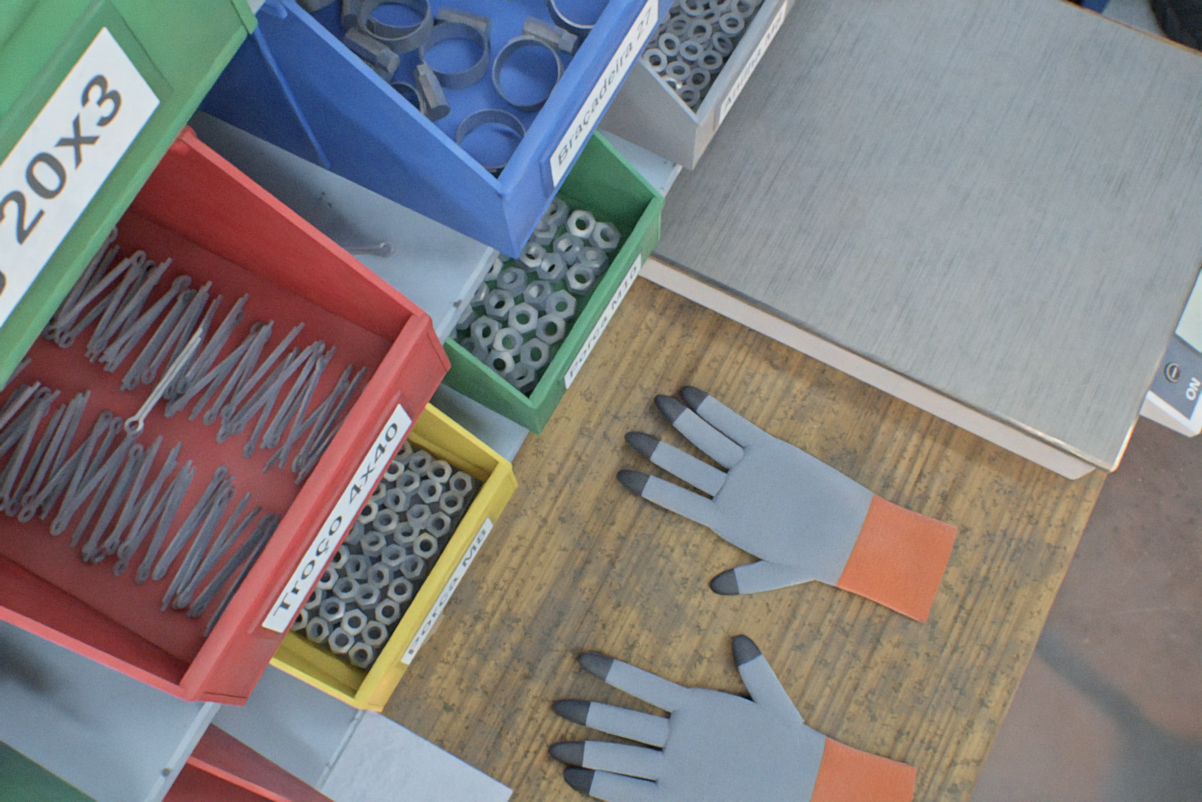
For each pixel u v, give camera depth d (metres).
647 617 0.813
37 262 0.191
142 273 0.442
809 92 0.860
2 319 0.189
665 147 0.693
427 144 0.387
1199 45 1.737
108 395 0.433
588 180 0.661
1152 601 1.649
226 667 0.365
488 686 0.803
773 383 0.864
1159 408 0.820
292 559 0.373
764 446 0.831
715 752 0.763
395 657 0.564
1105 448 0.767
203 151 0.334
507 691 0.801
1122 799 1.566
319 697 0.611
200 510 0.406
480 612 0.820
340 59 0.360
